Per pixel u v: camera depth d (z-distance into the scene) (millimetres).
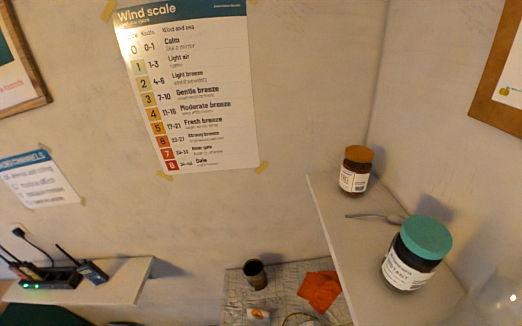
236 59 377
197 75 379
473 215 247
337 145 565
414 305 247
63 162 406
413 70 326
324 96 467
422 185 355
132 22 279
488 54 184
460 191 268
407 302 252
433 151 315
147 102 386
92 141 401
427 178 339
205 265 818
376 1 341
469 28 197
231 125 469
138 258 698
